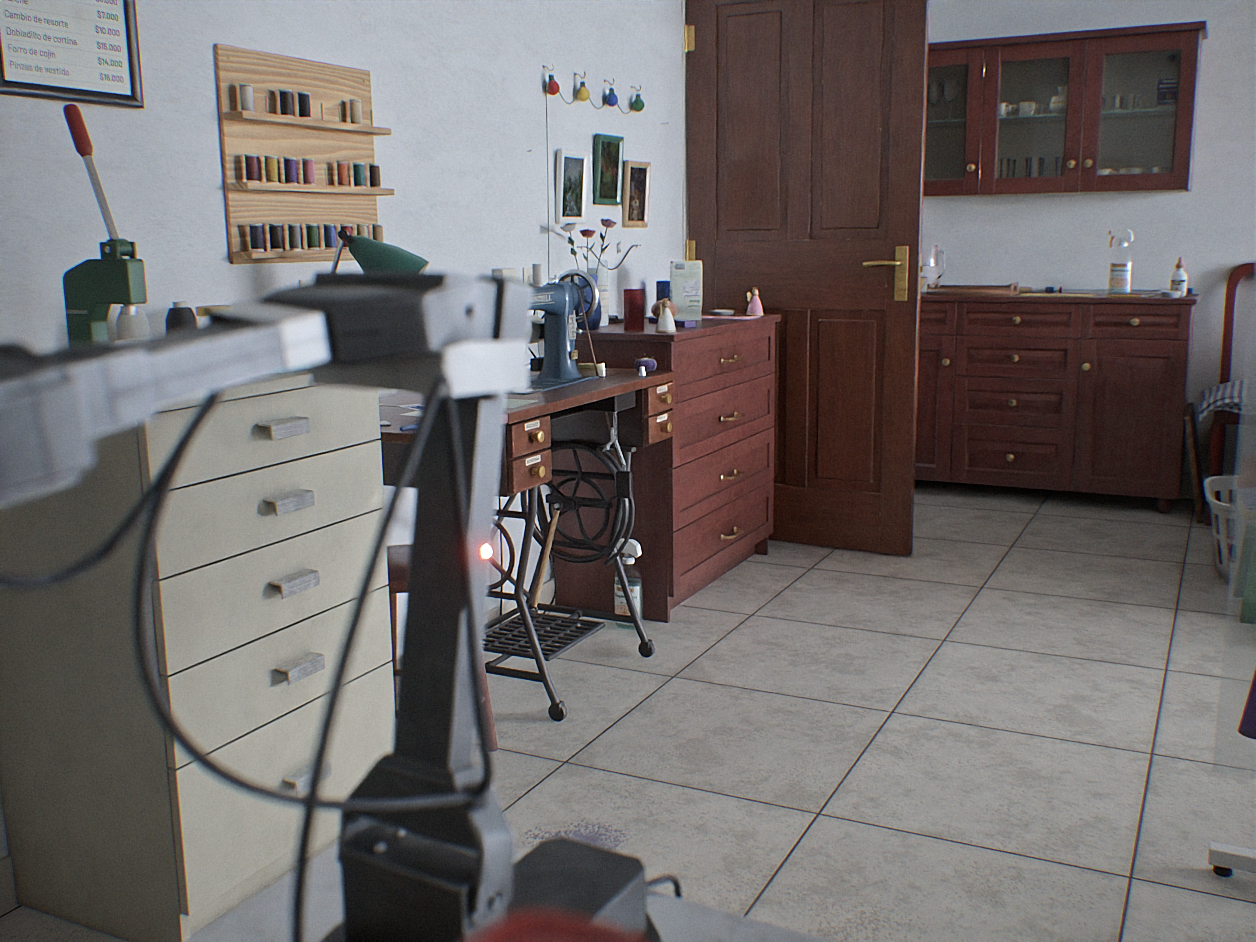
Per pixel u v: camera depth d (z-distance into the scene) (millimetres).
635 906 796
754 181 4283
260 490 1973
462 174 3147
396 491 505
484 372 587
